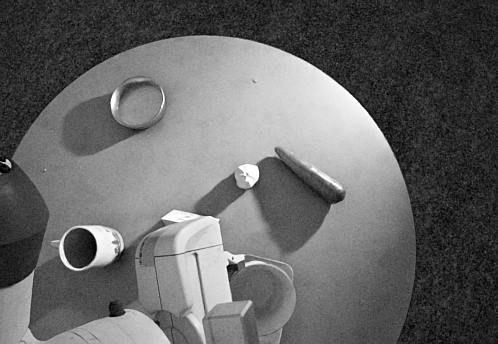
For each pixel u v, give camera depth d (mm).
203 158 575
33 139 586
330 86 610
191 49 632
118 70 621
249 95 606
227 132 588
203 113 597
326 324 505
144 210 552
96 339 161
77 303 512
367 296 515
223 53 629
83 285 520
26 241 144
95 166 572
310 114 596
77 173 569
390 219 547
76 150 580
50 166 573
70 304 511
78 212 551
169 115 596
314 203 554
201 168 571
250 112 597
